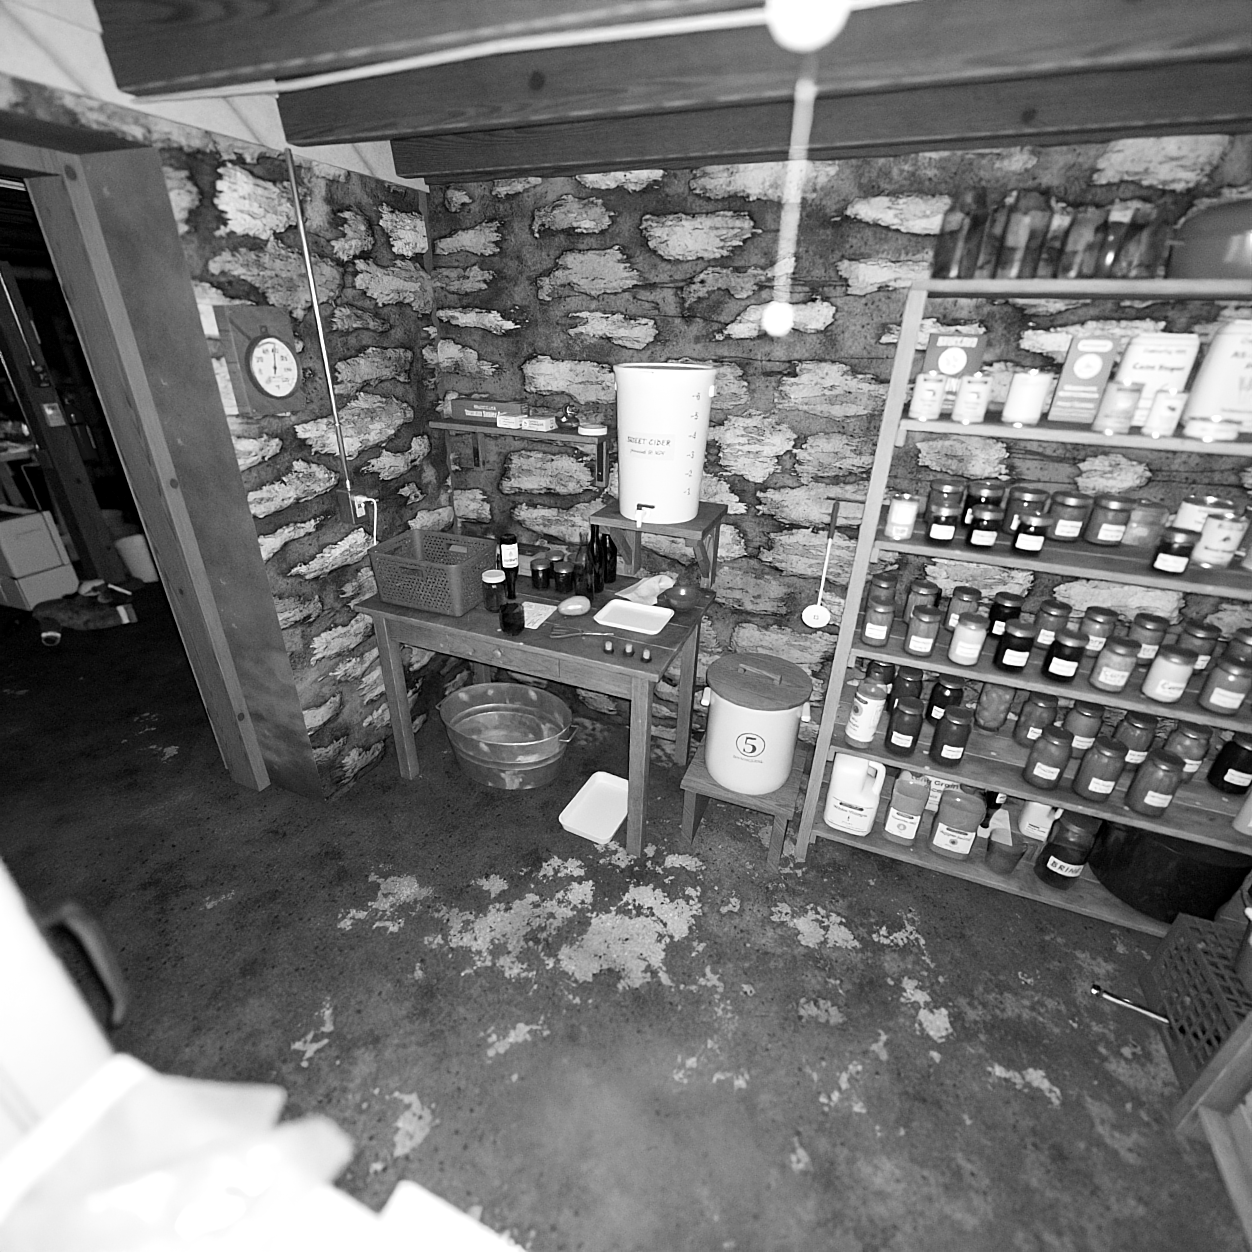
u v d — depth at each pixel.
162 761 2.473
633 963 1.740
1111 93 1.308
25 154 1.397
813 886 1.992
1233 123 1.352
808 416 1.940
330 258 1.843
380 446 2.165
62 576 3.629
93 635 3.409
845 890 1.981
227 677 2.113
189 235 1.483
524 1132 1.374
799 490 2.029
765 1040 1.561
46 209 1.532
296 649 2.003
